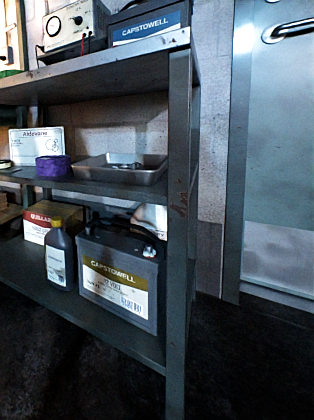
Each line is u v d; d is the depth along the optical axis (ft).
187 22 1.906
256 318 2.452
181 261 1.358
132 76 1.850
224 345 2.179
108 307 1.999
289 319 2.418
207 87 2.554
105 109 3.340
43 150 2.734
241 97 2.371
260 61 2.616
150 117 2.972
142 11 2.092
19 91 2.259
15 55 4.308
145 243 1.933
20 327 2.504
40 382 1.948
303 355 2.048
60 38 2.899
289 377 1.882
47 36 3.019
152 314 1.731
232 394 1.788
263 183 2.741
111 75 1.770
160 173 1.756
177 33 1.176
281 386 1.823
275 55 2.535
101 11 2.723
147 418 1.671
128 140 3.189
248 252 2.917
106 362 2.083
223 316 2.500
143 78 1.956
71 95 2.742
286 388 1.807
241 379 1.887
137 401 1.777
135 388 1.865
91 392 1.854
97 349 2.209
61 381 1.947
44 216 3.131
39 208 3.406
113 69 1.584
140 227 1.937
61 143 2.638
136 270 1.781
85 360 2.111
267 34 2.534
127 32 2.203
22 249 3.142
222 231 2.648
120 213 3.414
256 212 2.818
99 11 2.686
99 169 1.775
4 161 2.865
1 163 2.651
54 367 2.064
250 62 2.292
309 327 2.314
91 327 1.866
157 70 1.688
